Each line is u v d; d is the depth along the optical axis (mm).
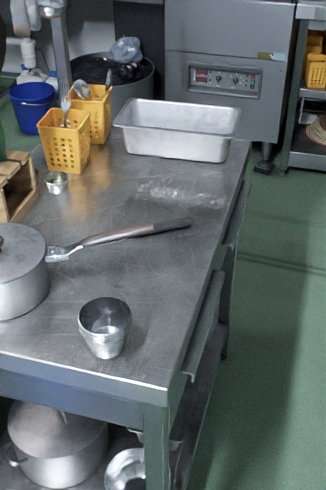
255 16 2705
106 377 977
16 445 1482
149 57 3177
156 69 3208
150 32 3091
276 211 2922
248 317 2331
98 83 2896
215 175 1487
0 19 1082
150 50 3151
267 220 2861
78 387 1055
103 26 3715
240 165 1527
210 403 2003
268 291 2453
